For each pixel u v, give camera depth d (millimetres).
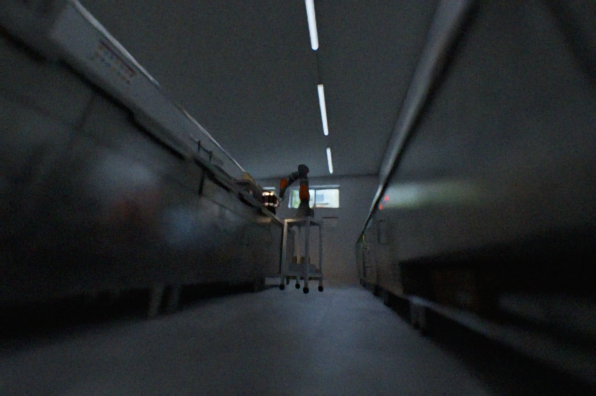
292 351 694
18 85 554
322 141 4486
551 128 294
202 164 1250
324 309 1452
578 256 406
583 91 254
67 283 640
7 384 438
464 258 588
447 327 1139
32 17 651
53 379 464
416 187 828
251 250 1930
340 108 3543
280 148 4841
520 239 361
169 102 1758
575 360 292
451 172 563
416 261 918
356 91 3190
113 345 661
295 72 2936
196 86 3263
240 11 2265
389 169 1192
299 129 4139
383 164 4985
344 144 4548
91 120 715
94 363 544
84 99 697
